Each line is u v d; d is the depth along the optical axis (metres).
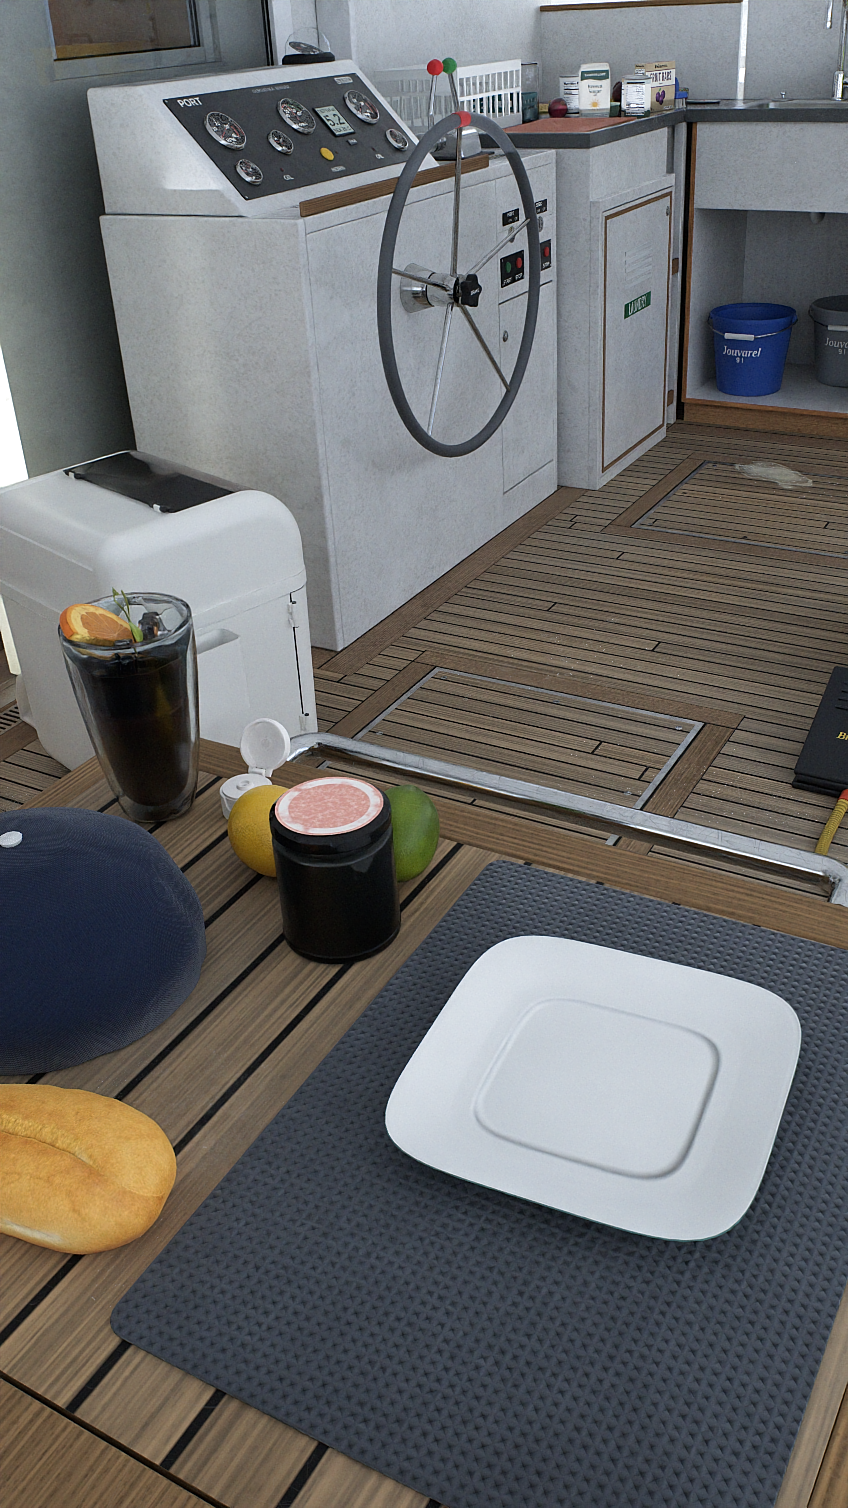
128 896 0.725
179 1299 0.582
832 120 3.530
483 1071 0.687
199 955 0.774
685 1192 0.608
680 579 3.097
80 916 0.706
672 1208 0.598
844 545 3.227
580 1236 0.600
